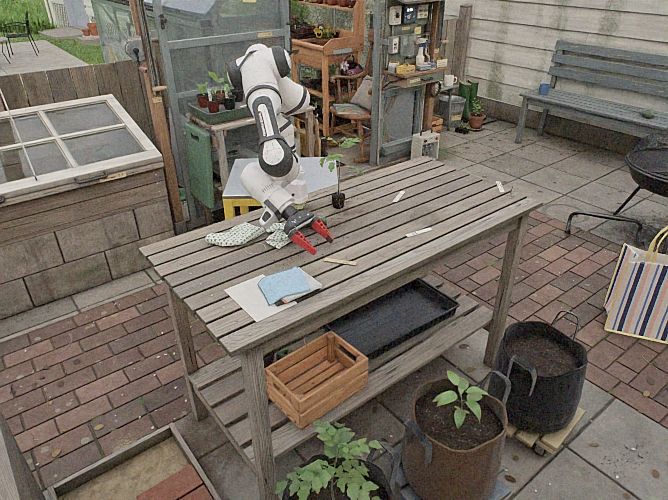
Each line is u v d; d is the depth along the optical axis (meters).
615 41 4.250
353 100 4.450
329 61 4.500
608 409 2.064
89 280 2.768
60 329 2.502
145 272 2.943
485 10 5.096
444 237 1.662
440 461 1.486
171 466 1.807
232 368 1.910
